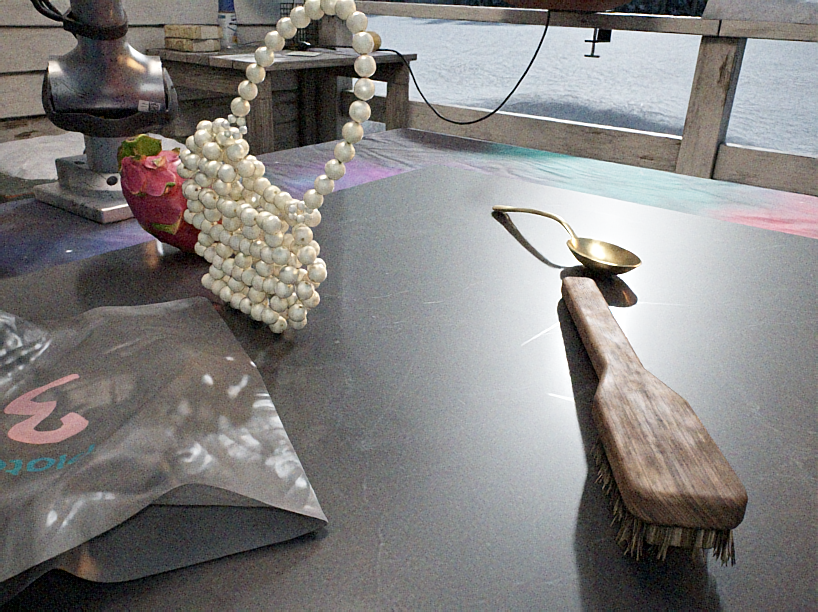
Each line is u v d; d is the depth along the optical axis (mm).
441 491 334
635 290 580
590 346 431
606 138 1933
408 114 2310
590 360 463
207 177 483
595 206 816
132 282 554
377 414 393
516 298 554
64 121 698
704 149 1764
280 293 447
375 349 465
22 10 1665
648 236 718
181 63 1877
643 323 520
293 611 266
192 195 490
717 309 550
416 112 2288
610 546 304
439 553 297
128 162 561
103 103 700
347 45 2415
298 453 357
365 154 1045
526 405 408
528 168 1001
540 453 365
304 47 2055
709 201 869
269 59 435
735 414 408
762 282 609
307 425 380
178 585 275
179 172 498
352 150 404
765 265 650
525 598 276
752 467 361
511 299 552
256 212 448
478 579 284
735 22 1613
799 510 331
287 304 459
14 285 539
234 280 489
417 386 423
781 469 361
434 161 1019
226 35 2032
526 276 600
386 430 379
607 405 341
